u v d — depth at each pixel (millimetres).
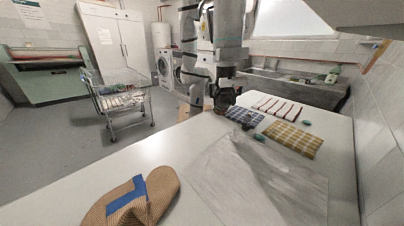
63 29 2675
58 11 2560
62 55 2507
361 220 339
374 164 398
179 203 346
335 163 485
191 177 409
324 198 373
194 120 704
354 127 696
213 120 711
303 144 561
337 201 370
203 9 618
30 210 331
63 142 1714
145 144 532
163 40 3557
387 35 506
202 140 564
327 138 611
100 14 2515
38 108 2485
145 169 431
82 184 385
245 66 2442
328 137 618
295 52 1838
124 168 433
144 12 3512
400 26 484
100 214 319
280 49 1957
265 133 613
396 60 672
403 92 461
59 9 2559
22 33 2391
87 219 311
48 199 351
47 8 2468
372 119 558
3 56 2043
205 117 736
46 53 2371
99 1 2544
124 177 405
